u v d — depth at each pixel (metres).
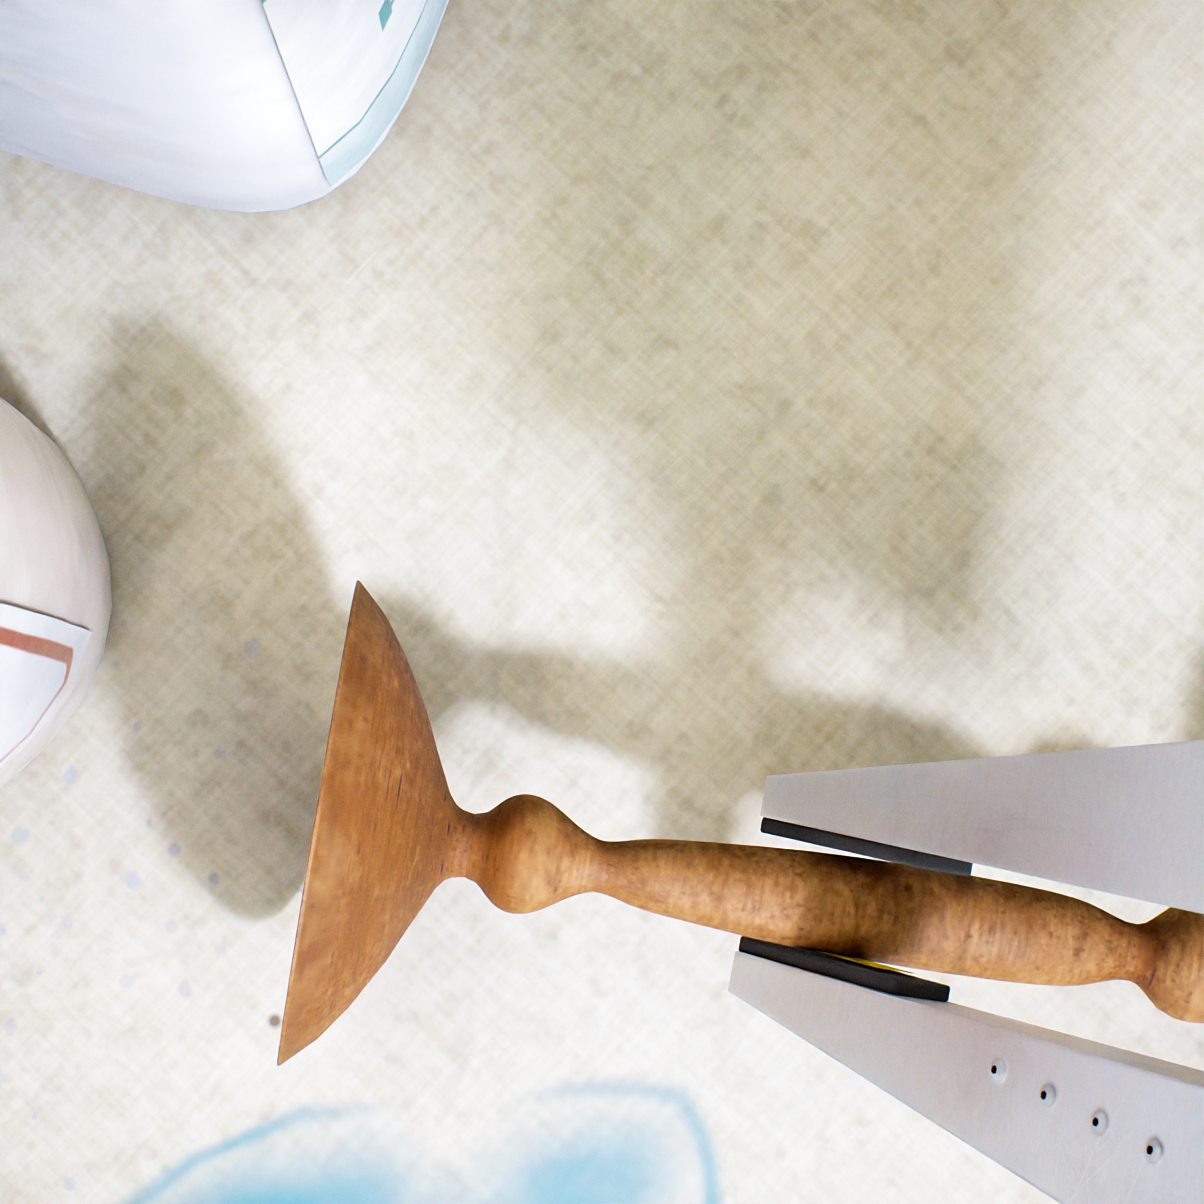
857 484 0.422
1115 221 0.425
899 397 0.423
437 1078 0.415
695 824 0.418
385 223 0.424
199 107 0.356
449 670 0.419
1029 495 0.422
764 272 0.424
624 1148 0.414
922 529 0.421
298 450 0.421
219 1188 0.413
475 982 0.416
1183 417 0.423
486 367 0.422
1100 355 0.423
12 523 0.356
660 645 0.420
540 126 0.425
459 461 0.421
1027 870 0.353
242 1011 0.415
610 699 0.419
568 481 0.421
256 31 0.331
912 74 0.426
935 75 0.426
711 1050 0.416
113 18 0.319
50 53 0.343
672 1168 0.414
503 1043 0.415
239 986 0.416
